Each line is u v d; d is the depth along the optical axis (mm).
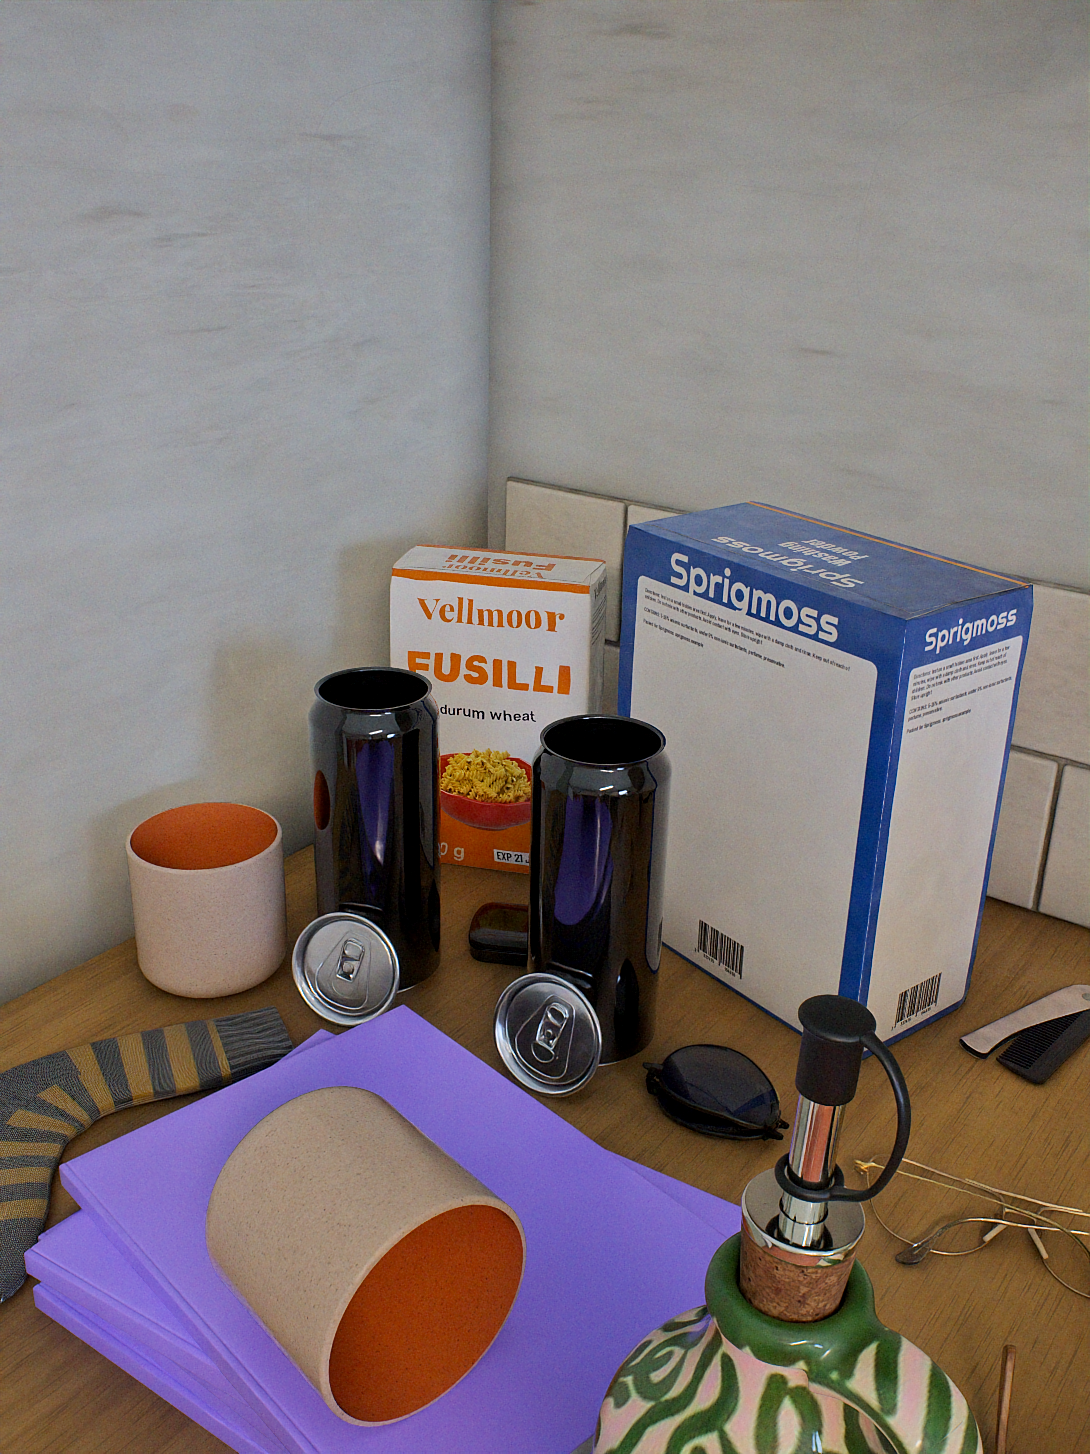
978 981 781
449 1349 477
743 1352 291
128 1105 661
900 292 790
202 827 785
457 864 886
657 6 822
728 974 764
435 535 969
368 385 879
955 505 809
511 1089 612
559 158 889
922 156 760
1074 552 778
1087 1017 745
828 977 704
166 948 730
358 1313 495
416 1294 496
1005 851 846
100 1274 522
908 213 774
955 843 697
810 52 778
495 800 862
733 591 695
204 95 728
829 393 832
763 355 849
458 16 863
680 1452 297
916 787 661
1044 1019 741
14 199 657
